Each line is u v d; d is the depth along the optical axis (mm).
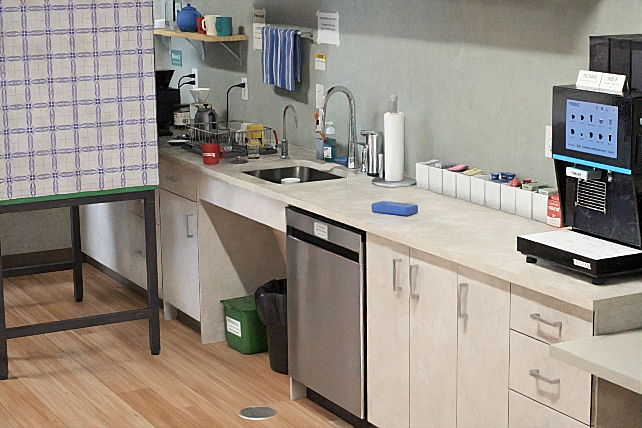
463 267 4332
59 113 5765
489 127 5176
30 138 5722
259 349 6195
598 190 4117
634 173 3879
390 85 5786
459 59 5306
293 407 5471
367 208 5072
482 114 5208
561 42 4738
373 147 5732
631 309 3839
